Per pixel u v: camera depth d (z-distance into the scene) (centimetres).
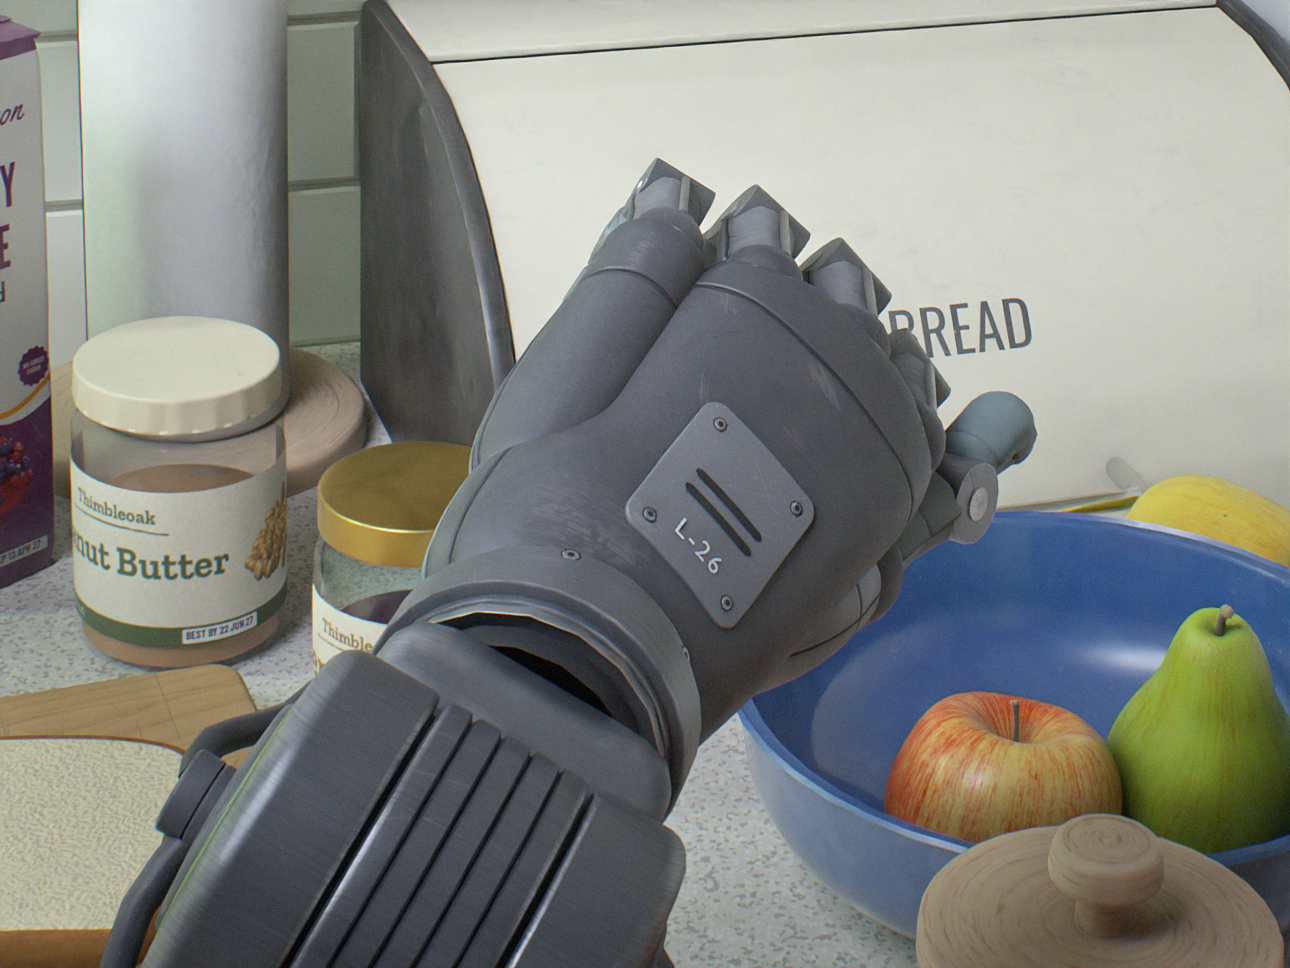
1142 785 100.1
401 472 107.4
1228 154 128.8
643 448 63.7
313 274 141.3
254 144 126.4
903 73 129.0
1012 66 130.6
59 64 134.2
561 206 119.4
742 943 100.0
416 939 50.4
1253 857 92.6
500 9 132.1
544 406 64.1
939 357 121.1
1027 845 82.7
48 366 119.1
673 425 64.4
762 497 64.7
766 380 66.2
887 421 68.0
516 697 57.3
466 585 59.0
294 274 141.0
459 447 109.5
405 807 51.3
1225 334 125.3
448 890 50.8
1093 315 123.6
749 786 108.8
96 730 106.4
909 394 69.2
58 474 127.0
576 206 119.5
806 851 97.5
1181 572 111.8
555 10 132.3
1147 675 111.9
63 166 135.7
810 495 65.6
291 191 139.7
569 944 50.9
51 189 135.8
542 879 51.4
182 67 123.7
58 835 98.0
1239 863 92.4
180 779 53.4
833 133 125.0
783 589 64.4
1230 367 125.1
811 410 66.6
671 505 63.0
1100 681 112.1
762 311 67.3
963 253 122.9
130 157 125.1
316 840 50.7
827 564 65.5
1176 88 131.0
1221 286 125.7
